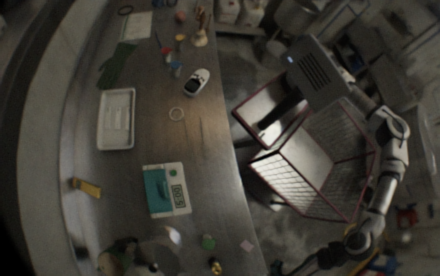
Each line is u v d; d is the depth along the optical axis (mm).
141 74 505
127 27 534
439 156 1382
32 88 124
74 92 317
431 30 1574
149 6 632
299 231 1363
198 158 493
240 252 413
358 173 1991
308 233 1385
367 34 2168
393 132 420
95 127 363
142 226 328
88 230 225
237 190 502
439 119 1677
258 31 1866
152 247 214
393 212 2029
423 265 920
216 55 681
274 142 674
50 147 188
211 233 409
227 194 484
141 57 527
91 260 179
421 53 1831
